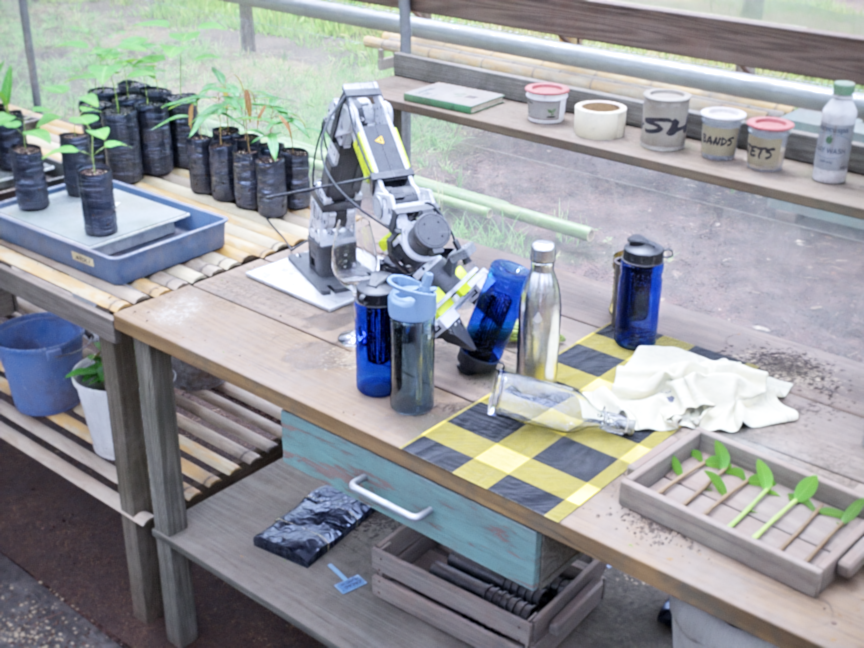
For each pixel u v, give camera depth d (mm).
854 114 1845
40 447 2688
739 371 1912
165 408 2260
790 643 1392
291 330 2123
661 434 1795
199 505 2477
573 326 2152
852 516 1556
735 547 1501
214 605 2633
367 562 2303
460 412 1850
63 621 2578
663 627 2134
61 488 3059
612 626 2135
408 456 1748
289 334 2108
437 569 2196
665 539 1547
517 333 1879
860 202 1810
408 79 2524
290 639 2532
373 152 1973
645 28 2215
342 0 9046
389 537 2179
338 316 2181
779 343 2096
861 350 3861
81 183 2332
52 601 2640
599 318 2186
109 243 2428
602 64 2351
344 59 7894
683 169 1970
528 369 1874
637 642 2096
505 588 2160
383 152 1980
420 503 1773
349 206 2238
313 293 2253
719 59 2136
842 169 1879
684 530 1553
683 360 2012
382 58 6265
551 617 2011
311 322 2156
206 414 2835
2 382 2972
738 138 2062
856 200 1818
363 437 1805
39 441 3273
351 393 1908
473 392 1915
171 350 2089
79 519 2932
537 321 1833
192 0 9712
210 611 2614
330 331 2121
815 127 4786
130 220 2474
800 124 4824
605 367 1998
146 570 2518
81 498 3017
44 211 2519
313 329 2128
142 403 2266
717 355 2045
